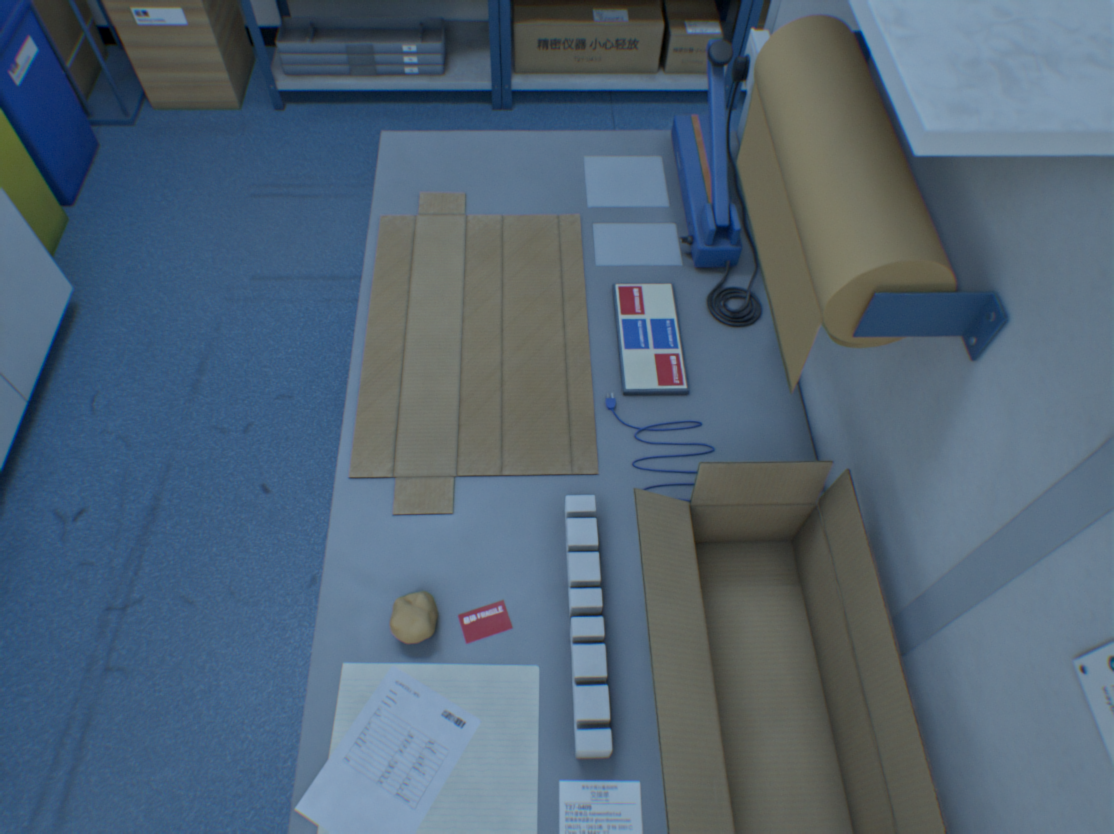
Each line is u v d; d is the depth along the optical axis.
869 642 0.944
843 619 1.010
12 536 2.095
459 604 1.143
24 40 2.491
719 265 1.498
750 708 1.067
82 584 2.027
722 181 1.451
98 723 1.844
